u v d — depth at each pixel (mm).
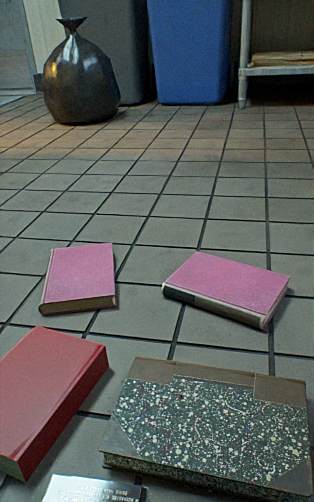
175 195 1199
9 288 828
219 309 703
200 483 457
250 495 444
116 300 772
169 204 1146
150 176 1352
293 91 2528
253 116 2011
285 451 453
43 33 2834
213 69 2167
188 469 442
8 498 462
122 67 2269
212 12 2013
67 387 539
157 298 770
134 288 802
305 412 494
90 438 522
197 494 453
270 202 1117
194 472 440
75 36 1943
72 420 547
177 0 2020
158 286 810
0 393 537
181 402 518
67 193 1263
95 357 584
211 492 454
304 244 911
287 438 466
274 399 513
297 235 948
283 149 1528
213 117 2043
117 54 2233
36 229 1057
